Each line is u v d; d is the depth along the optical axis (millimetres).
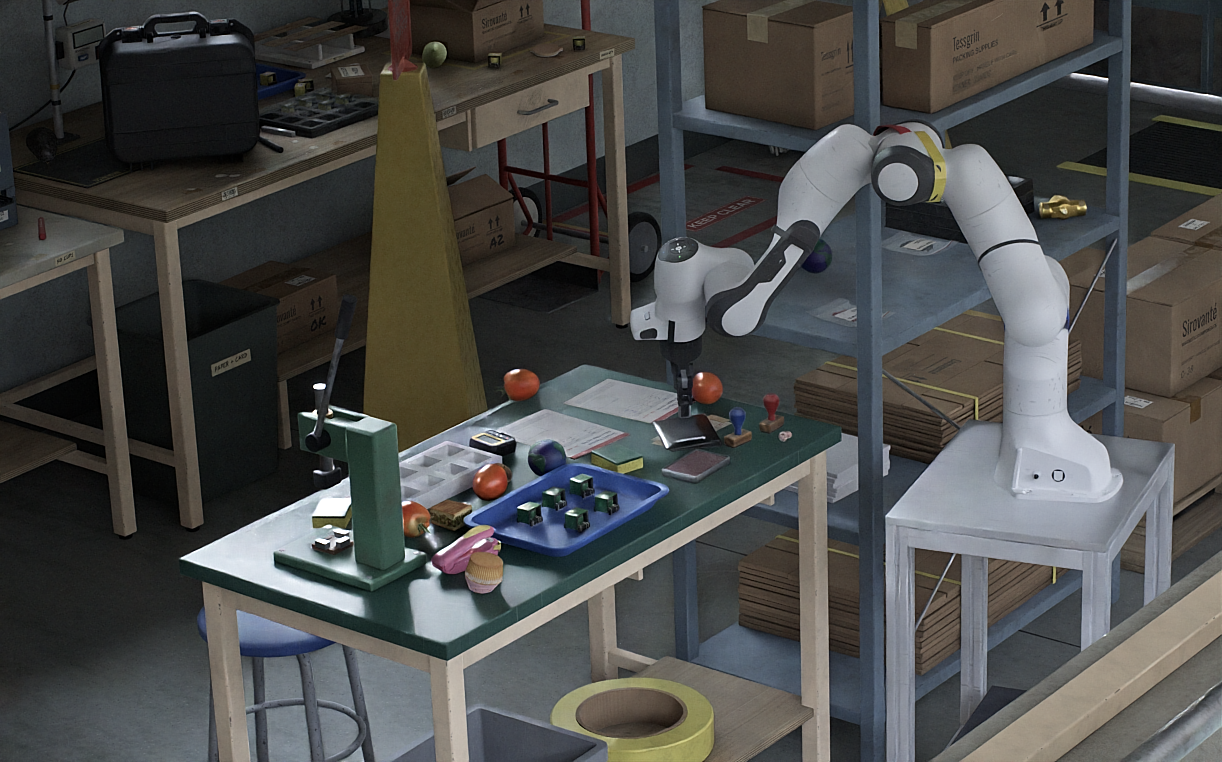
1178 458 6969
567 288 8866
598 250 8822
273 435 7669
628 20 9603
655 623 6833
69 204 7297
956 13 5926
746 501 5670
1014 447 5498
